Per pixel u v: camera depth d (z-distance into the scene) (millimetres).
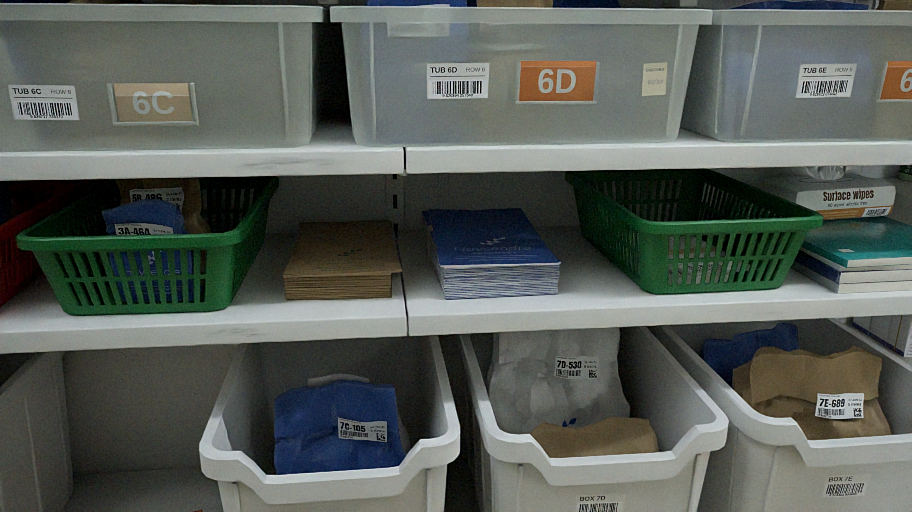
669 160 818
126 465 1274
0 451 955
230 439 919
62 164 742
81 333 801
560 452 1001
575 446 1002
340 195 1167
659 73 794
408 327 851
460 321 850
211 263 813
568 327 870
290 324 827
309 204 1166
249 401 1059
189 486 1228
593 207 1060
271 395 1215
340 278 880
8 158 734
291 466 1000
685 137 874
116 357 1208
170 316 833
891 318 1235
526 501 885
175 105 744
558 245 1112
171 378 1232
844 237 995
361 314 842
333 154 771
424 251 1079
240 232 810
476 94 776
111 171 750
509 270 888
